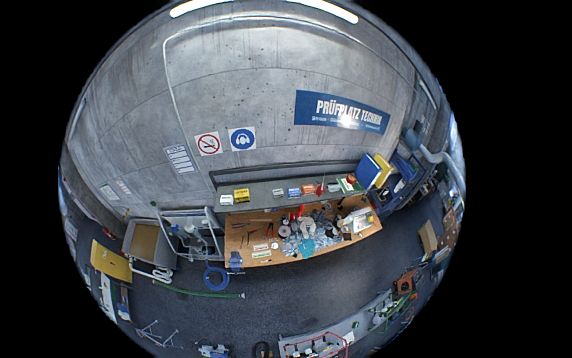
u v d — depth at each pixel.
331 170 1.266
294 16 0.238
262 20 0.282
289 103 0.768
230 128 0.871
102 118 0.364
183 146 0.899
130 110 0.513
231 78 0.599
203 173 1.160
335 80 0.611
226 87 0.640
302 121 0.868
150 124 0.681
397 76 0.362
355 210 1.584
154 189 1.224
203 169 1.124
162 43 0.237
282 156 1.122
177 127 0.775
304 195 1.125
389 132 0.917
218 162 1.090
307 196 1.116
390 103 0.642
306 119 0.856
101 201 1.208
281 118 0.854
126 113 0.509
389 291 0.796
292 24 0.301
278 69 0.579
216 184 1.218
